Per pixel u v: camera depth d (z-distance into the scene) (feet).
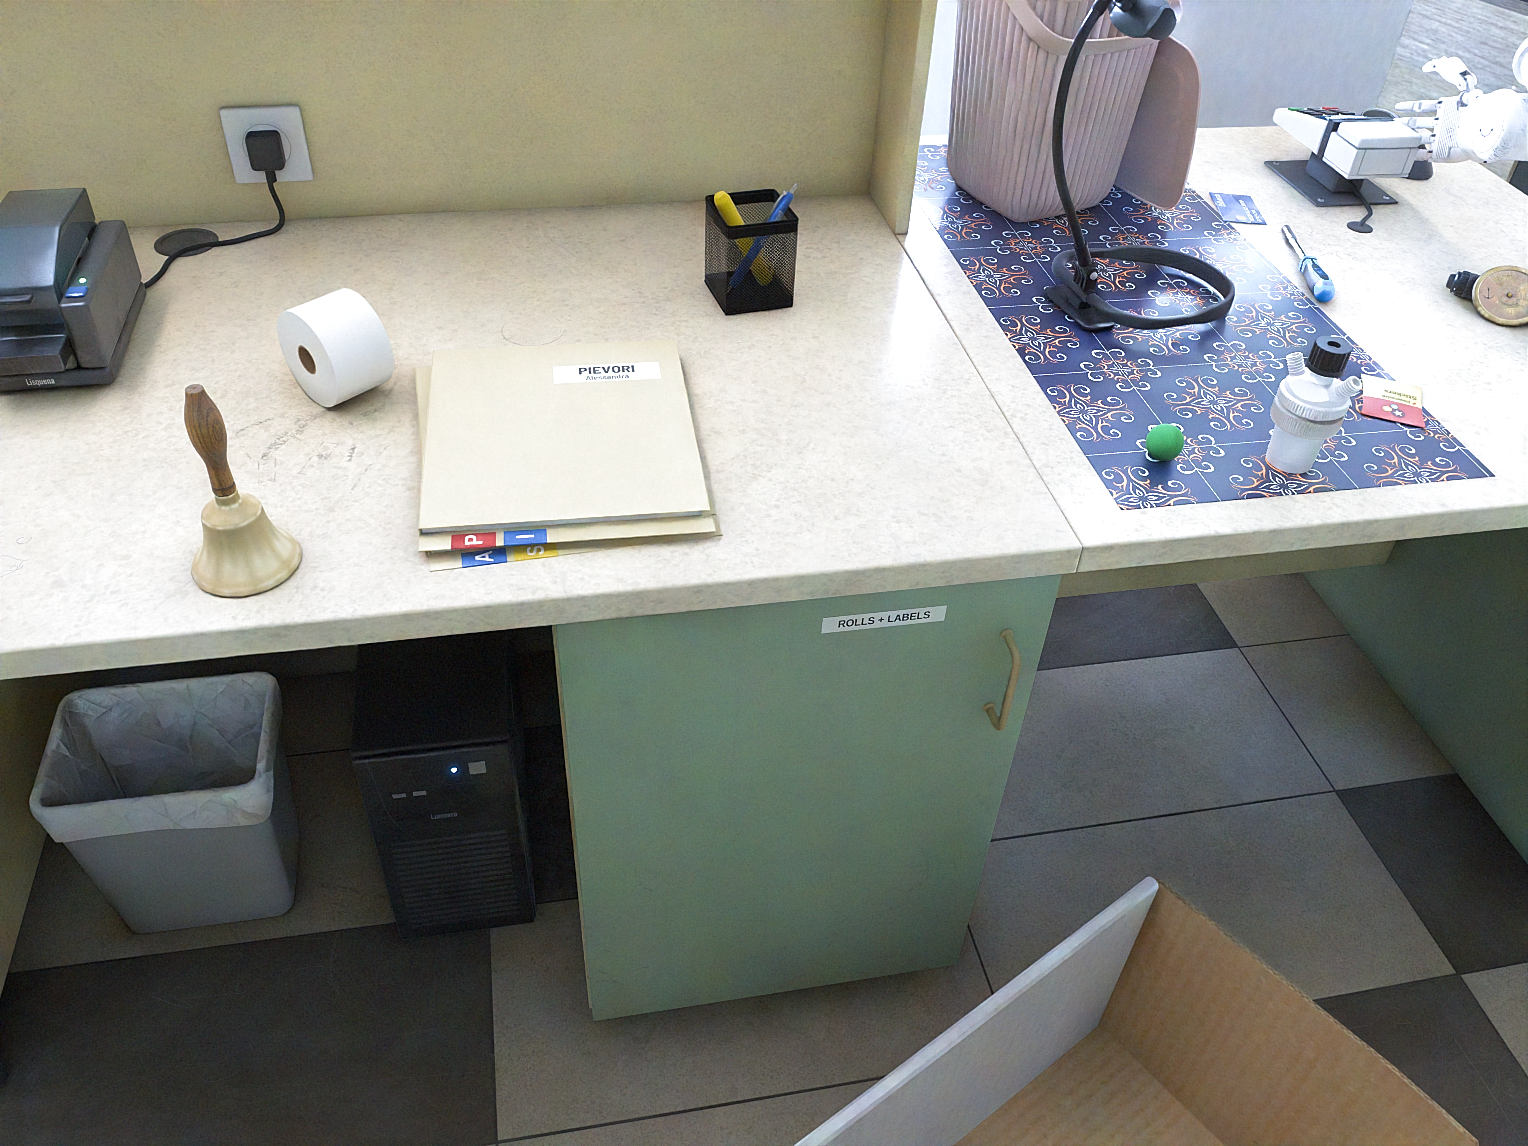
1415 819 5.786
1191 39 6.043
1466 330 4.396
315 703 6.028
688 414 3.649
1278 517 3.498
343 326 3.534
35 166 4.327
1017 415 3.834
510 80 4.462
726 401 3.818
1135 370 4.066
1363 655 6.630
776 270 4.486
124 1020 4.740
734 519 3.378
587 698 3.440
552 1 4.313
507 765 4.442
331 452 3.526
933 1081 3.869
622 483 3.380
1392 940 5.276
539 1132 4.496
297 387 3.771
